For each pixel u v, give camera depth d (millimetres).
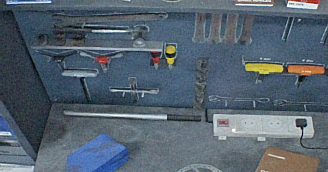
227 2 1034
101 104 1588
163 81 1436
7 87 1186
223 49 1273
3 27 1124
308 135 1474
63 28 1201
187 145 1481
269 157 1237
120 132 1518
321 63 1306
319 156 1443
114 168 1400
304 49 1251
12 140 1479
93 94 1529
